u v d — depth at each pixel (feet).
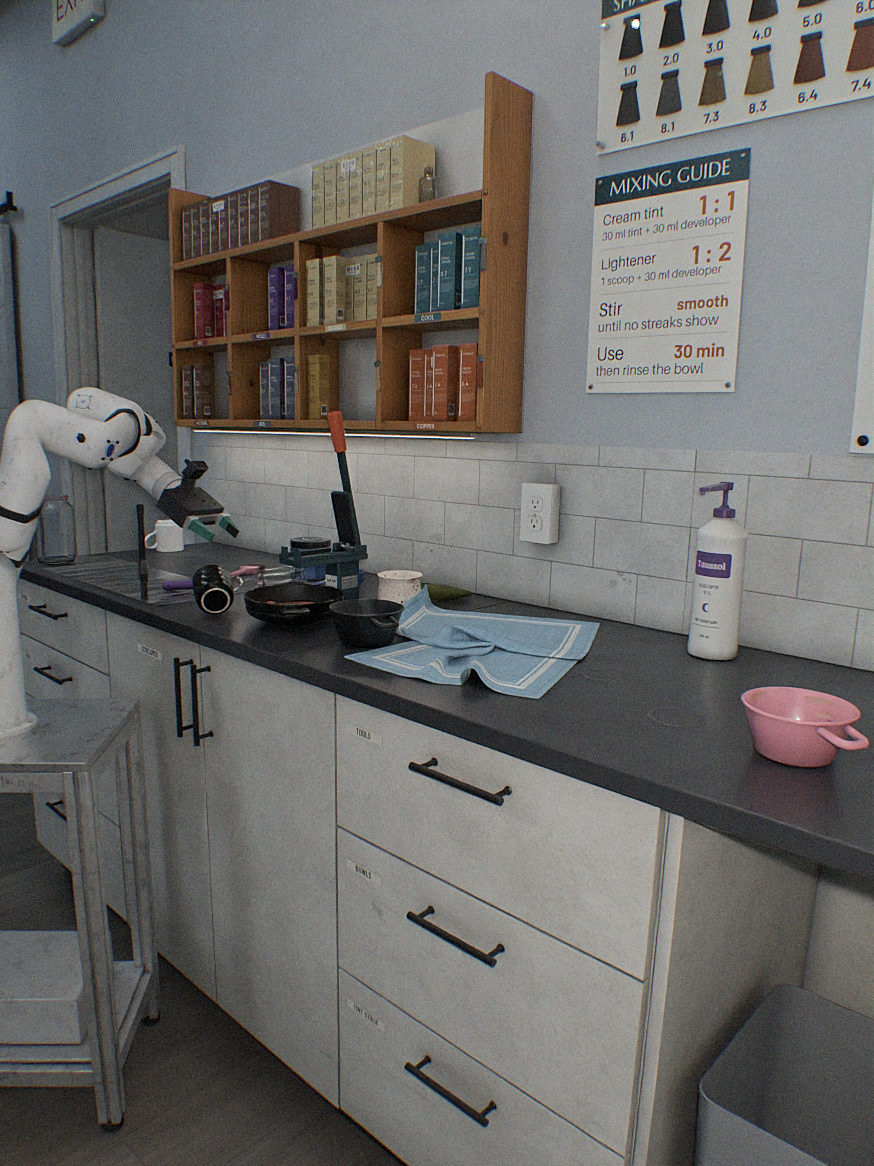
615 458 5.085
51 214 10.040
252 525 7.870
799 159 4.126
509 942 3.501
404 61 5.854
